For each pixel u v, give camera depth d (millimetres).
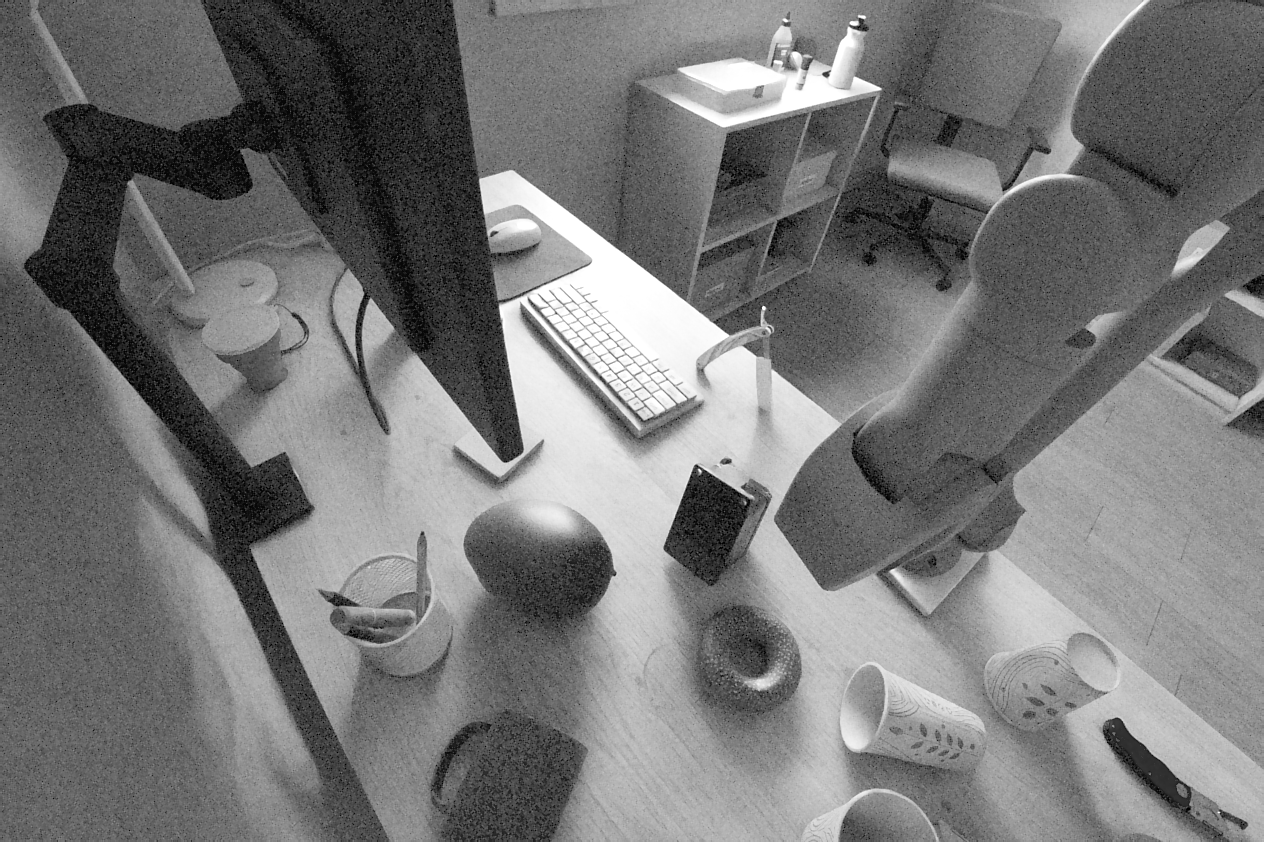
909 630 564
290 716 462
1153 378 2090
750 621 523
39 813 162
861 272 2319
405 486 613
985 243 243
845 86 1636
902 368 1938
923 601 574
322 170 340
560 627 531
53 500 282
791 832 433
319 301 796
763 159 1718
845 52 1568
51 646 216
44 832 159
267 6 273
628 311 856
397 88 207
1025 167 2355
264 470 592
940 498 296
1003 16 1929
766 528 630
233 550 602
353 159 277
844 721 494
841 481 333
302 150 364
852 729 489
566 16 1226
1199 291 341
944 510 293
